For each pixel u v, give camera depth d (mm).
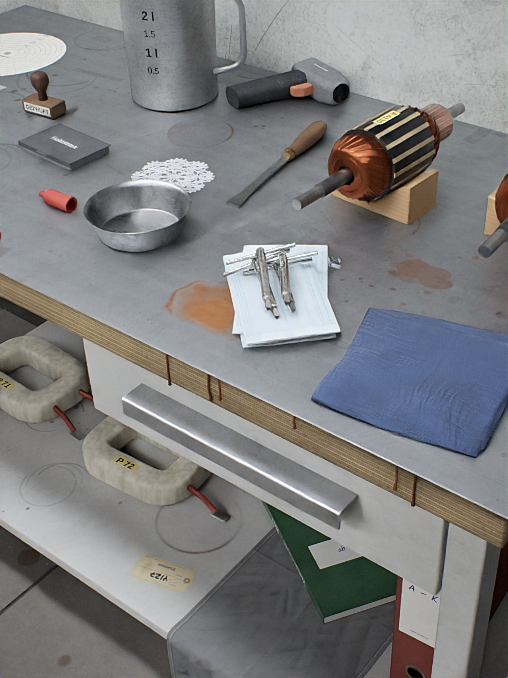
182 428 1083
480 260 1125
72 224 1225
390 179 1163
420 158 1183
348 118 1442
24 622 1789
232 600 1534
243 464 1037
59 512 1698
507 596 1523
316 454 938
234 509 1688
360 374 946
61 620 1789
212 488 1730
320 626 1490
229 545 1624
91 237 1198
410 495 880
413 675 1418
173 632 1489
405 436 896
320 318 1024
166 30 1402
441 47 1393
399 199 1183
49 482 1757
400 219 1197
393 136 1157
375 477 899
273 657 1450
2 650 1743
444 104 1435
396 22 1419
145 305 1078
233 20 1608
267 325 1018
